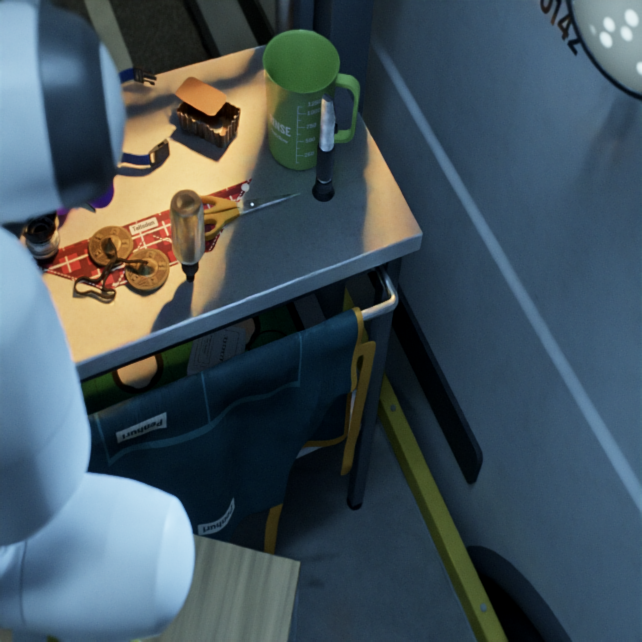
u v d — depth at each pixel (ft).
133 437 4.285
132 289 4.333
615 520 4.768
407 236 4.645
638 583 4.708
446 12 5.270
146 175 4.734
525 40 4.569
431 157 5.822
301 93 4.427
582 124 4.283
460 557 6.376
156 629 2.359
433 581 6.478
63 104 1.701
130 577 2.284
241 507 5.289
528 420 5.415
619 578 4.871
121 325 4.218
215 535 5.142
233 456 4.873
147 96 5.051
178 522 2.399
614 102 4.055
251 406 4.637
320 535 6.598
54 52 1.707
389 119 6.318
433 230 6.057
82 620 2.303
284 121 4.594
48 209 1.837
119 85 1.847
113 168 1.831
